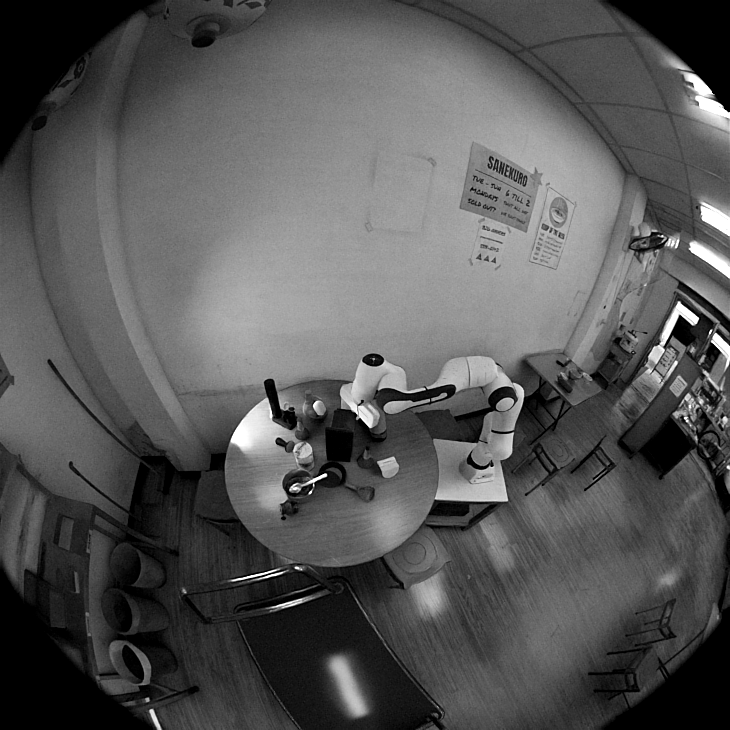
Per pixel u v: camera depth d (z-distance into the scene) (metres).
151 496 1.135
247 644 0.488
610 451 1.443
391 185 0.861
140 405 0.910
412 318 1.347
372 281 1.135
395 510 0.839
